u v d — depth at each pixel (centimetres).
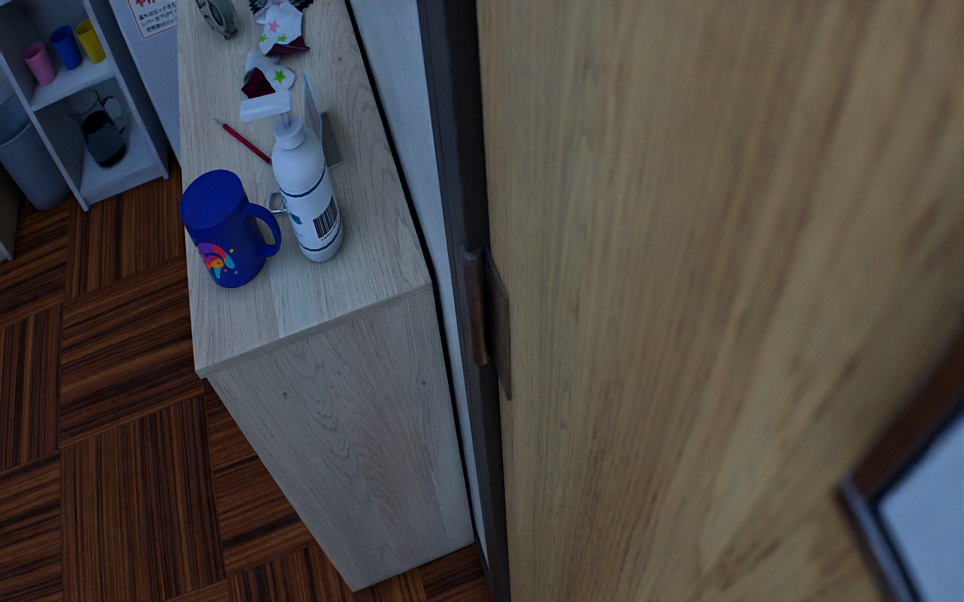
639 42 17.1
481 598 146.5
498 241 42.3
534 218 32.3
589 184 23.7
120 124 221.2
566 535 45.4
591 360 29.0
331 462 104.3
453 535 144.9
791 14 11.1
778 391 14.8
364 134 95.6
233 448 166.6
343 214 88.3
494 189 39.5
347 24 109.2
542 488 50.1
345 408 95.3
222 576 150.3
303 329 79.7
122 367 179.8
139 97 199.7
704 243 16.6
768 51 12.1
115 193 213.4
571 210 26.4
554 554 52.7
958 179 8.5
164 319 187.3
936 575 9.3
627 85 18.5
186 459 165.4
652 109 17.4
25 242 205.6
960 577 8.8
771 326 14.5
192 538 155.0
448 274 71.0
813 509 14.5
